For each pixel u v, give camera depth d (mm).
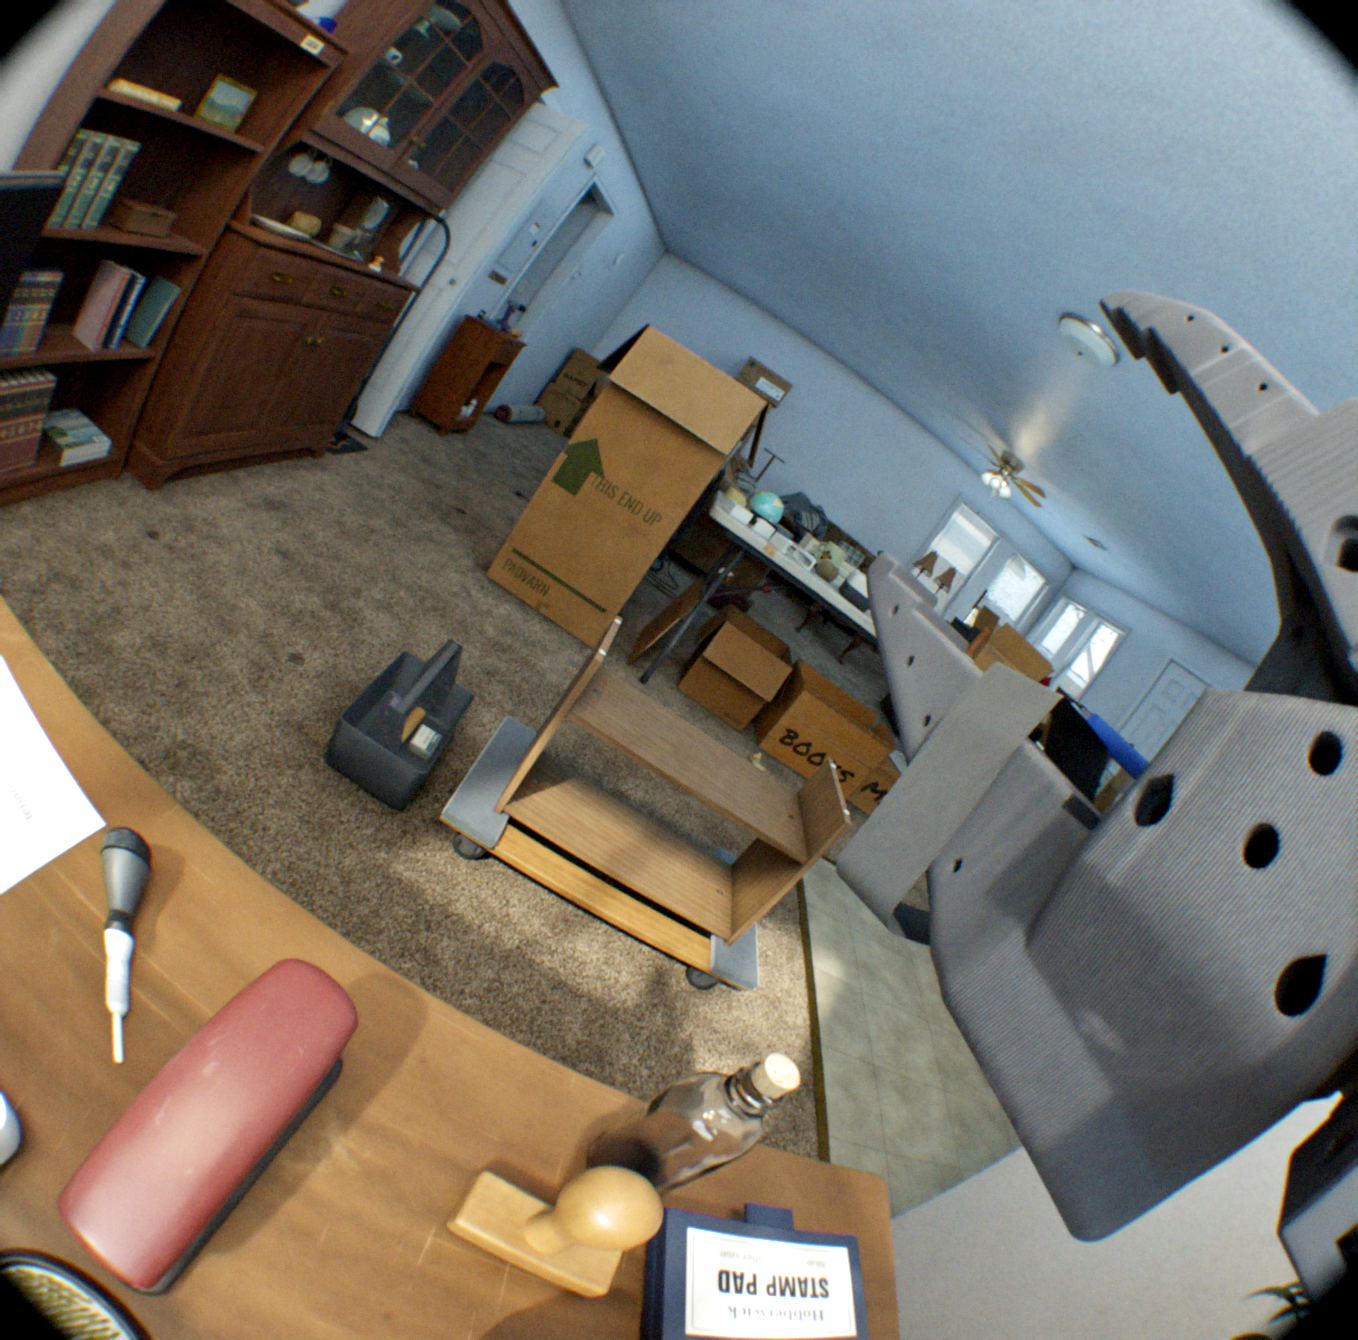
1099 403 2979
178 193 1164
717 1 1476
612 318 7187
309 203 1794
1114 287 1849
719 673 2922
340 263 1745
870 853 72
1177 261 1365
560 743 2034
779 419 7506
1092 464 3955
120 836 183
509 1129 220
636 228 5503
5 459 955
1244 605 3383
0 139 379
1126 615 6240
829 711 2887
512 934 1297
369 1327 107
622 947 1457
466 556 2746
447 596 2351
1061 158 1355
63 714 216
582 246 4866
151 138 879
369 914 1106
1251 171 720
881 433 7448
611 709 1386
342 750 1319
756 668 2860
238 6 585
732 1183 248
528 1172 205
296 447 2360
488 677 2085
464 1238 163
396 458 3212
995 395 4337
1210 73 535
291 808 1173
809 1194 260
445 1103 214
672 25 1797
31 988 120
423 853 1328
